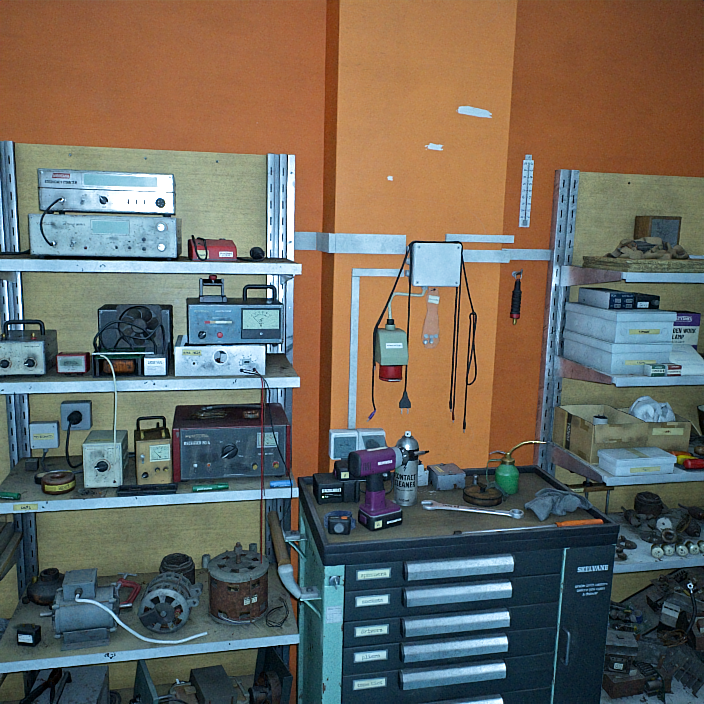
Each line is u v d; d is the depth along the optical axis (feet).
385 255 6.759
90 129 6.672
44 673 6.816
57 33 6.468
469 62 6.595
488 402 7.271
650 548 7.554
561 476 8.338
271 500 7.556
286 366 6.593
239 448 6.372
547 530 5.772
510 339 7.982
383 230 6.711
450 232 6.855
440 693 5.861
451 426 7.232
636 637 7.624
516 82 7.460
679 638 7.968
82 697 6.487
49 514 7.136
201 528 7.502
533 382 8.142
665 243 7.208
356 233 6.661
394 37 6.409
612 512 8.506
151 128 6.783
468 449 7.320
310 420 7.654
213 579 6.463
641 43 7.675
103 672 6.855
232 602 6.411
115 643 6.144
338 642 5.565
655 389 8.395
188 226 6.916
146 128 6.774
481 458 7.371
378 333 6.683
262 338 6.195
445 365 7.096
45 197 5.676
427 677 5.712
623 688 7.476
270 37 6.862
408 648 5.646
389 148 6.582
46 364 5.869
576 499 6.267
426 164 6.684
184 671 7.757
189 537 7.492
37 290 6.729
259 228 7.064
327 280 7.017
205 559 6.643
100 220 5.742
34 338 5.831
